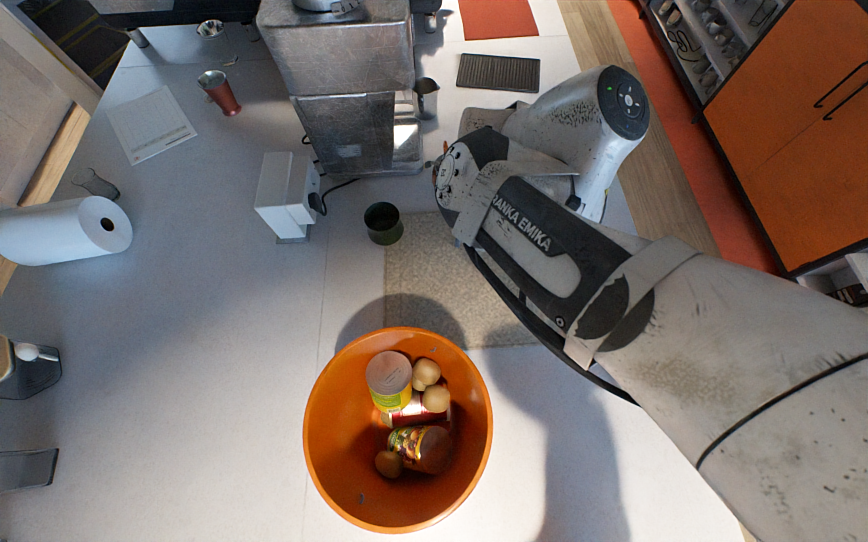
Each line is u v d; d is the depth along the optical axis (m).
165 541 0.625
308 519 0.634
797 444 0.125
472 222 0.272
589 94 0.284
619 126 0.284
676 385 0.163
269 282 0.836
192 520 0.638
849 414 0.119
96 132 1.061
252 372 0.748
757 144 1.794
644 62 2.494
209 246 0.882
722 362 0.149
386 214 0.871
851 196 1.406
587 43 2.597
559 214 0.208
